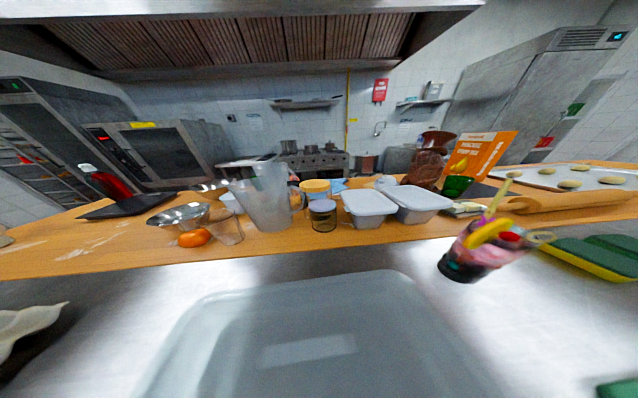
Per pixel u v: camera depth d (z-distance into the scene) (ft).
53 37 4.266
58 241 1.487
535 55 4.350
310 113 6.815
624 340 0.594
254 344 0.652
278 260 1.086
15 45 3.652
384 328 0.677
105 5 2.676
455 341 0.622
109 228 1.665
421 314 0.719
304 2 2.845
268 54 5.025
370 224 1.318
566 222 1.286
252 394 0.525
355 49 5.114
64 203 6.436
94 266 1.142
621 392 0.461
